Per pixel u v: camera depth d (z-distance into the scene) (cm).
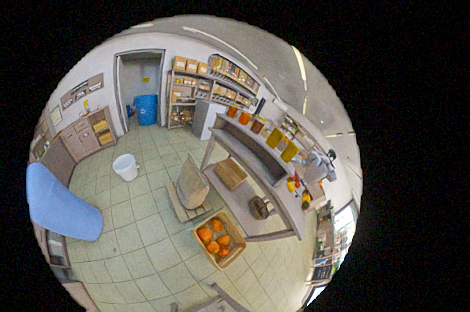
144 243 71.5
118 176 107.2
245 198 95.9
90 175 94.5
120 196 92.6
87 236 41.7
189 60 76.5
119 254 56.3
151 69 155.1
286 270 54.9
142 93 230.8
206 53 69.9
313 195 81.9
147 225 82.8
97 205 76.3
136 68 121.4
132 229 76.1
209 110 135.8
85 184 83.7
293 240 88.1
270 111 291.6
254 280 56.0
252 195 100.4
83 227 38.1
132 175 104.3
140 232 76.8
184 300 41.3
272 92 200.4
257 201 92.6
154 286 46.5
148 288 43.3
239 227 98.2
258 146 52.4
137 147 148.6
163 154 147.4
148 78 185.7
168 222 89.6
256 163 49.4
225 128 71.2
